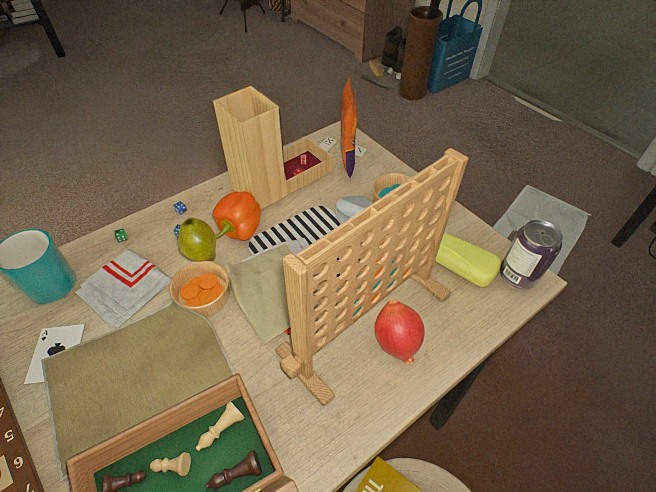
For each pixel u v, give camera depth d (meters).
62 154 2.111
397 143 2.188
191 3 3.287
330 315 0.537
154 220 0.813
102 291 0.704
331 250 0.438
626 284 1.637
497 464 1.231
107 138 2.196
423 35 2.165
